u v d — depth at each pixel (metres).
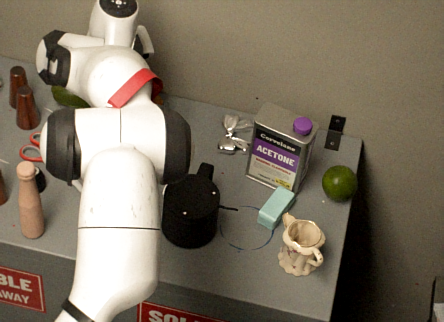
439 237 2.286
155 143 1.362
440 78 1.903
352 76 1.952
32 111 1.980
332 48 1.907
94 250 1.258
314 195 1.972
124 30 1.725
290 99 2.043
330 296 1.827
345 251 2.413
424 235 2.293
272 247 1.884
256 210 1.936
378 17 1.821
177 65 2.041
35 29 2.054
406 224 2.277
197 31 1.953
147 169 1.292
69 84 1.552
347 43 1.888
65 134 1.340
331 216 1.943
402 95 1.961
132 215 1.261
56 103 2.064
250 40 1.939
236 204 1.940
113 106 1.395
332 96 2.008
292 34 1.902
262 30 1.912
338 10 1.830
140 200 1.271
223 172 1.988
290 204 1.934
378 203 2.241
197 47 1.987
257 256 1.868
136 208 1.266
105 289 1.246
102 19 1.727
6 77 2.097
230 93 2.070
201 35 1.959
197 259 1.852
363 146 2.104
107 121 1.359
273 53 1.953
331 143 2.056
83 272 1.264
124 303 1.260
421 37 1.835
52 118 1.362
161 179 1.392
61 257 1.832
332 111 2.042
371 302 2.561
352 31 1.862
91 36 1.804
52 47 1.618
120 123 1.379
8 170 1.943
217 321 1.887
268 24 1.896
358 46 1.888
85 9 1.976
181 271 1.832
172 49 2.008
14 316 2.062
